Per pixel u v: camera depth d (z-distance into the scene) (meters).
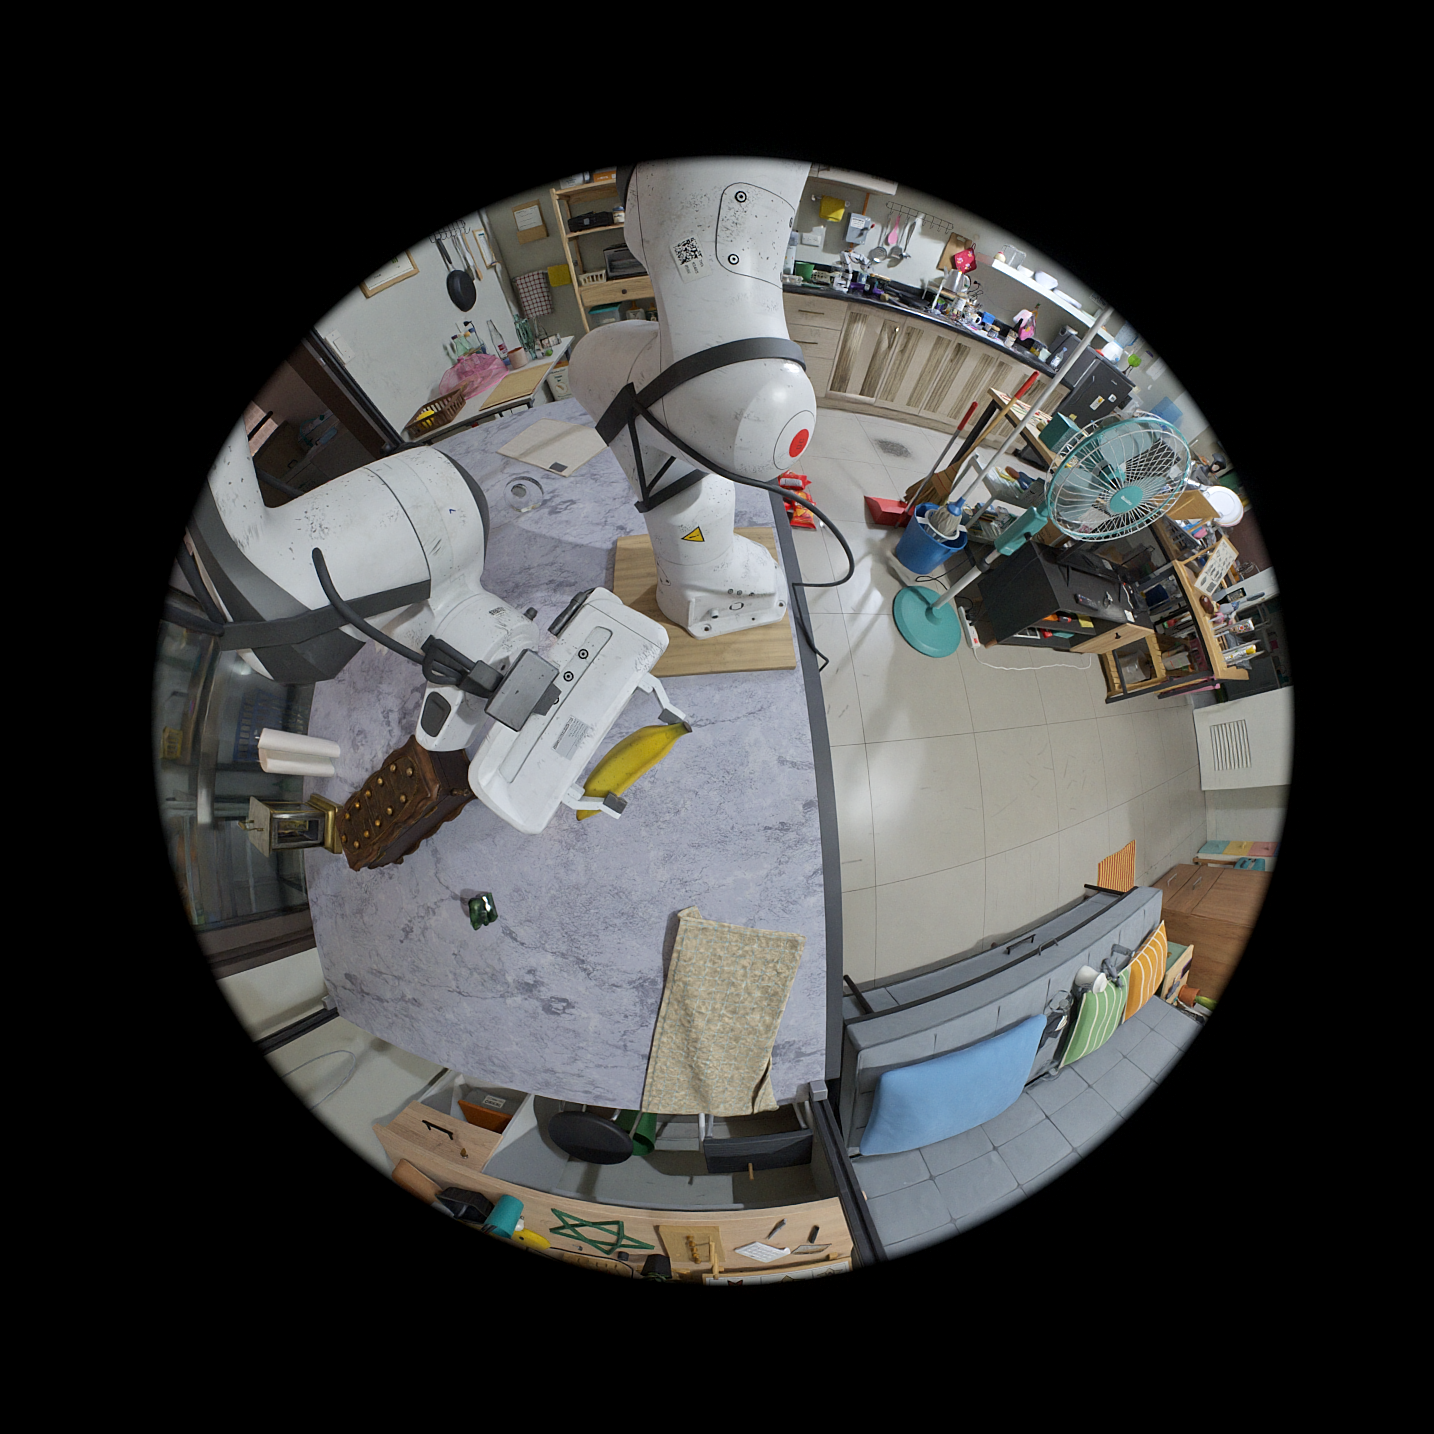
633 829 0.456
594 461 0.612
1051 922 0.950
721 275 0.086
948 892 1.101
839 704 1.255
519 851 0.444
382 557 0.105
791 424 0.157
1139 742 1.246
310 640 0.082
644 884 0.440
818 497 1.485
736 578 0.419
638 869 0.445
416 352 0.523
